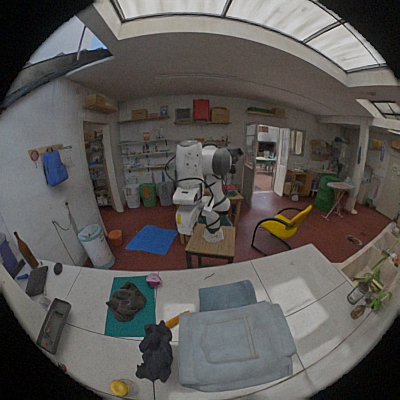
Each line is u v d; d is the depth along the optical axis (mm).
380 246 732
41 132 797
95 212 2022
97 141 2941
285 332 227
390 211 2225
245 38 843
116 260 1798
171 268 1773
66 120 1173
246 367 161
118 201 3078
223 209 1061
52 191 1072
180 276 675
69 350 184
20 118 459
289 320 407
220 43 974
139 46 881
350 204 2716
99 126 2803
